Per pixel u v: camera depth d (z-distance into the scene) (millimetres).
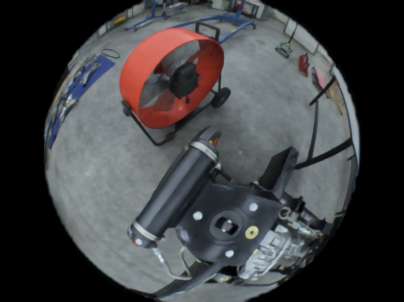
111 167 1014
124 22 2201
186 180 302
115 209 914
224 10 2574
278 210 400
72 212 797
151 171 1039
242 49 1614
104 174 988
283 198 785
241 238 367
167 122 930
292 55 1857
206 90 1059
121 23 2207
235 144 1154
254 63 1522
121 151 1062
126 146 1078
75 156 992
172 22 1871
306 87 1544
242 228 382
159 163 1062
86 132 1079
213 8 2577
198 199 393
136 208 941
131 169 1028
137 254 809
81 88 1247
